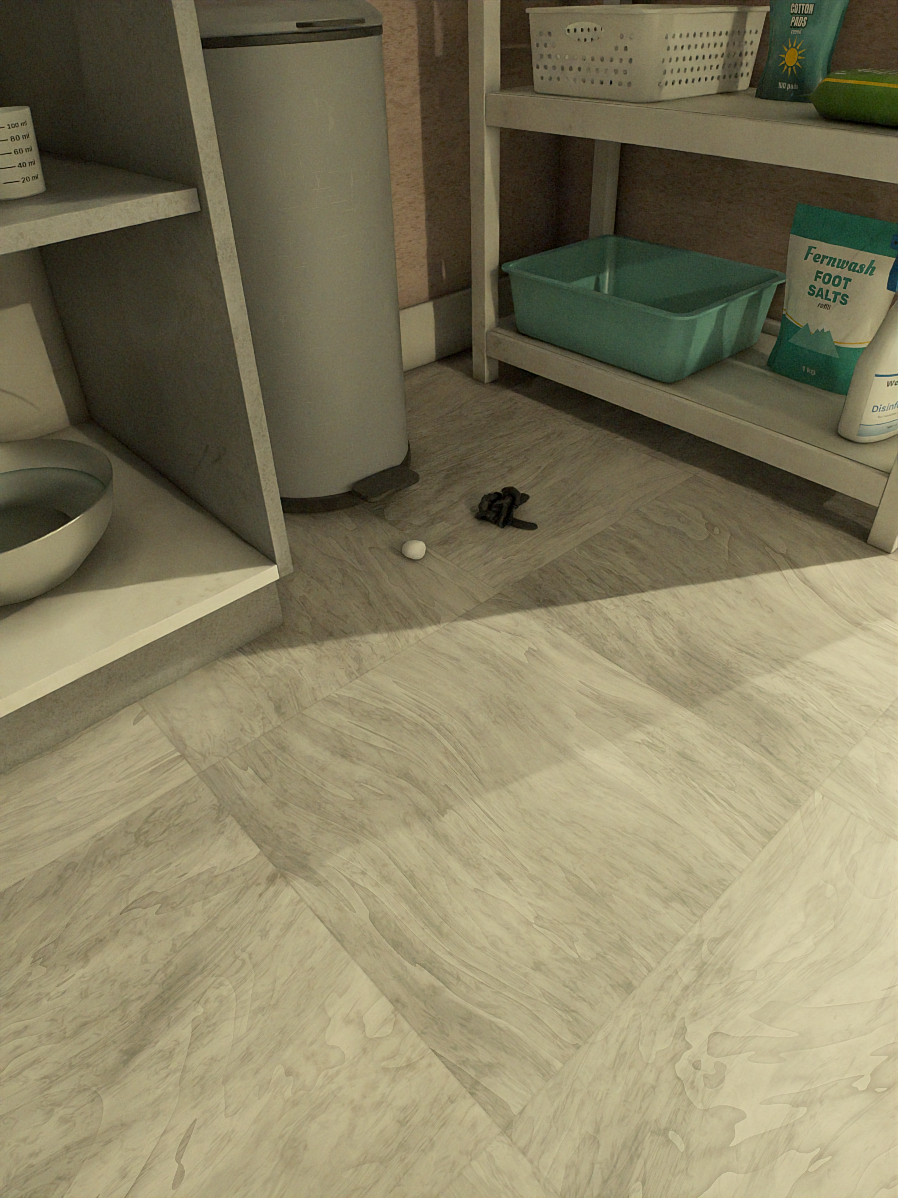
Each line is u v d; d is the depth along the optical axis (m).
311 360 1.003
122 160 0.701
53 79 0.738
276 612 0.931
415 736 0.803
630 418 1.351
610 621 0.935
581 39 1.192
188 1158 0.511
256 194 0.877
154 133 0.635
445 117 1.346
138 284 0.795
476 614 0.951
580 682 0.857
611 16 1.011
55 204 0.593
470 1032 0.574
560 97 1.116
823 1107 0.524
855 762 0.758
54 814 0.736
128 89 0.636
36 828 0.724
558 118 1.111
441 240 1.463
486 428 1.335
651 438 1.292
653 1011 0.581
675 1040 0.564
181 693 0.859
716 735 0.792
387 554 1.054
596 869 0.678
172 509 0.934
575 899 0.656
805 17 0.994
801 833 0.698
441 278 1.504
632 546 1.053
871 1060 0.546
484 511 1.110
